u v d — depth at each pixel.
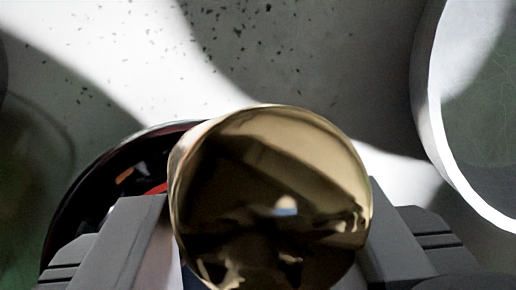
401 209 0.091
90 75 0.326
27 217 0.328
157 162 0.270
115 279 0.067
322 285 0.068
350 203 0.068
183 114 0.344
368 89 0.374
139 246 0.075
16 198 0.324
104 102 0.330
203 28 0.339
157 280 0.079
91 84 0.327
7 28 0.311
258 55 0.351
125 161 0.273
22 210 0.326
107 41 0.326
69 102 0.325
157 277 0.080
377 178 0.385
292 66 0.358
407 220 0.087
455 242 0.078
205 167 0.066
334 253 0.068
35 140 0.323
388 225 0.075
